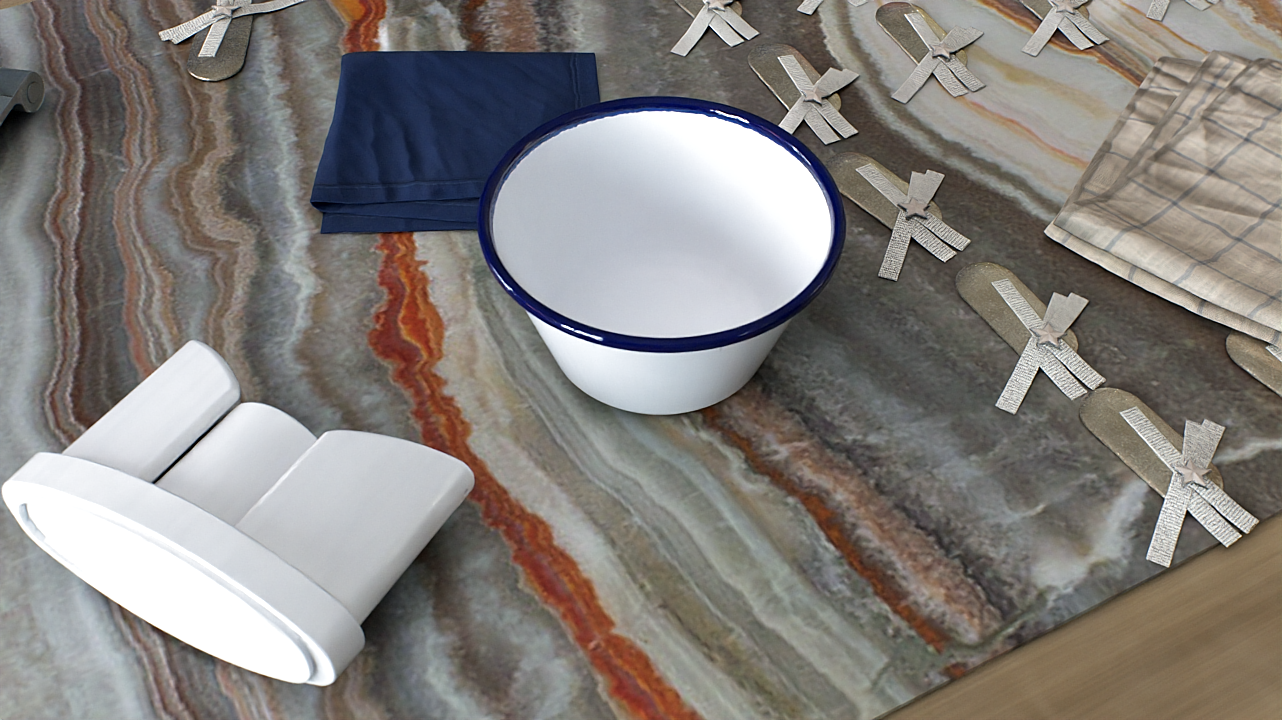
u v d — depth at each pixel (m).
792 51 0.643
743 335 0.441
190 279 0.544
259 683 0.429
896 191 0.578
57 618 0.444
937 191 0.585
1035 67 0.643
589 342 0.451
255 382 0.510
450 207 0.569
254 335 0.525
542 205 0.514
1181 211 0.566
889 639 0.443
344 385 0.510
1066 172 0.594
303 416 0.500
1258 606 0.456
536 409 0.503
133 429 0.442
